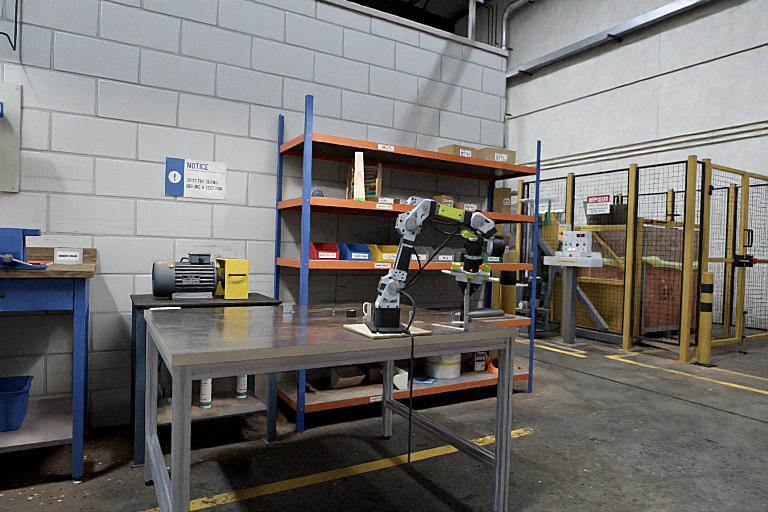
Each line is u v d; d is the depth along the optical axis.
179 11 2.767
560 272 6.100
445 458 2.397
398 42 3.505
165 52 2.739
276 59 3.060
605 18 9.649
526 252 6.473
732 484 2.186
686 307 4.730
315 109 3.202
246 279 2.528
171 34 2.751
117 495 1.934
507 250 3.550
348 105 3.320
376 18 3.407
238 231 2.976
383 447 2.509
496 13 12.208
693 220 4.718
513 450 2.518
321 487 2.066
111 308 2.645
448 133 3.751
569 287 5.523
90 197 2.579
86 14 2.539
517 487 2.118
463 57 3.803
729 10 7.683
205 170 2.864
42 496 1.899
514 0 11.844
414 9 13.196
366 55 3.377
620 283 5.794
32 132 2.440
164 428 2.660
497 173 3.748
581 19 10.146
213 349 1.319
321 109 3.223
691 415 3.150
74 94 2.526
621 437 2.737
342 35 3.283
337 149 3.027
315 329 1.695
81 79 2.539
